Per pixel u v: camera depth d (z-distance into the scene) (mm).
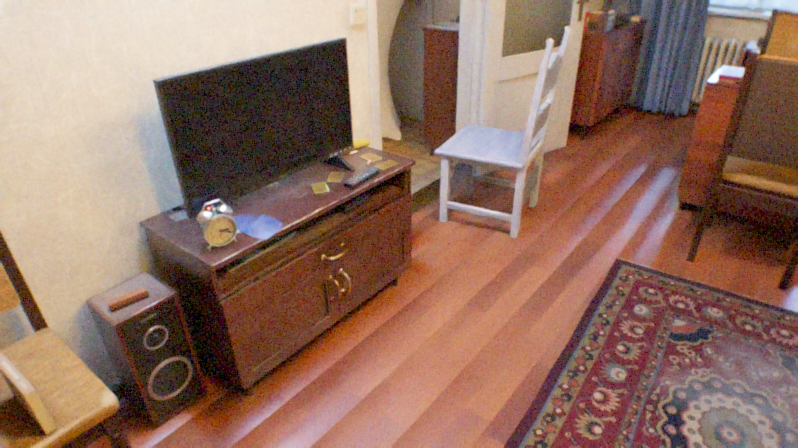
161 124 1614
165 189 1694
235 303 1544
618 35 3655
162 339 1594
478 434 1648
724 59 4156
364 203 2009
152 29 1498
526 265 2476
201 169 1521
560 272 2422
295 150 1793
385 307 2216
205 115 1476
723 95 2533
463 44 3031
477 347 1995
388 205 2030
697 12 3925
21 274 1344
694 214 2893
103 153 1499
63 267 1506
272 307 1677
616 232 2732
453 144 2693
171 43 1557
